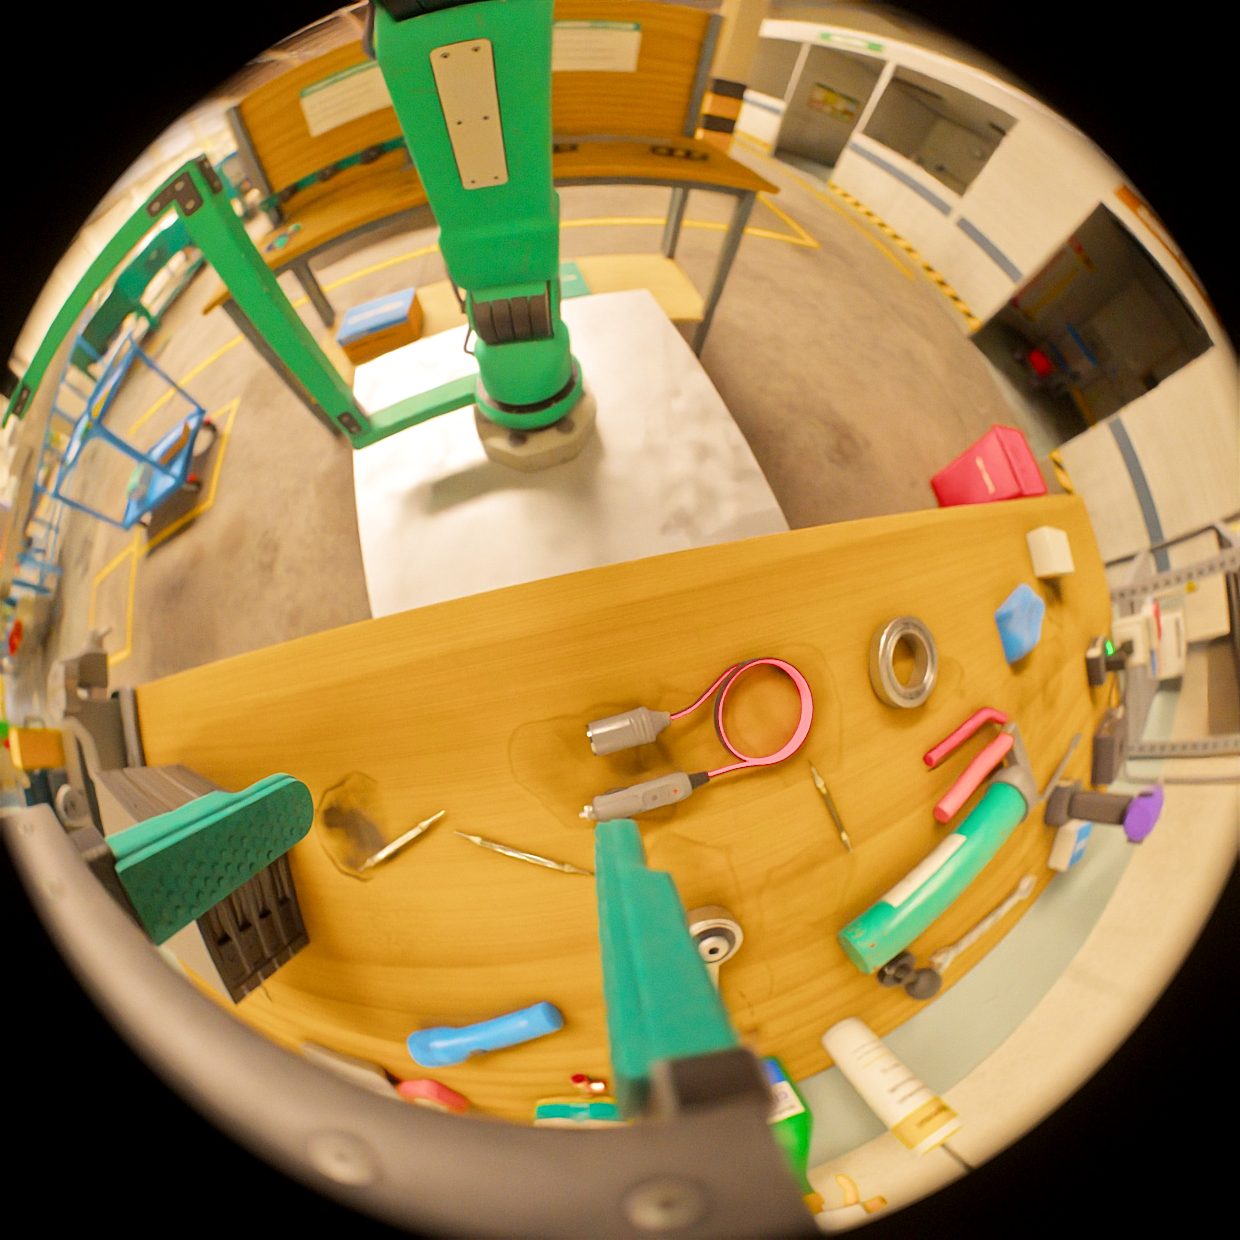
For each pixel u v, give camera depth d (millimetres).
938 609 300
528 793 243
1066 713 304
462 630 259
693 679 267
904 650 288
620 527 483
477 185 126
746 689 269
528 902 226
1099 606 361
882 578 298
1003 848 260
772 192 585
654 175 543
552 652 262
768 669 273
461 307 276
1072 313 1482
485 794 239
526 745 249
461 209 145
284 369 783
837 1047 175
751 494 510
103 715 139
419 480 471
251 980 92
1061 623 329
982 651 299
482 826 235
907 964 213
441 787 237
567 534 475
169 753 196
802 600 286
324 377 273
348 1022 163
